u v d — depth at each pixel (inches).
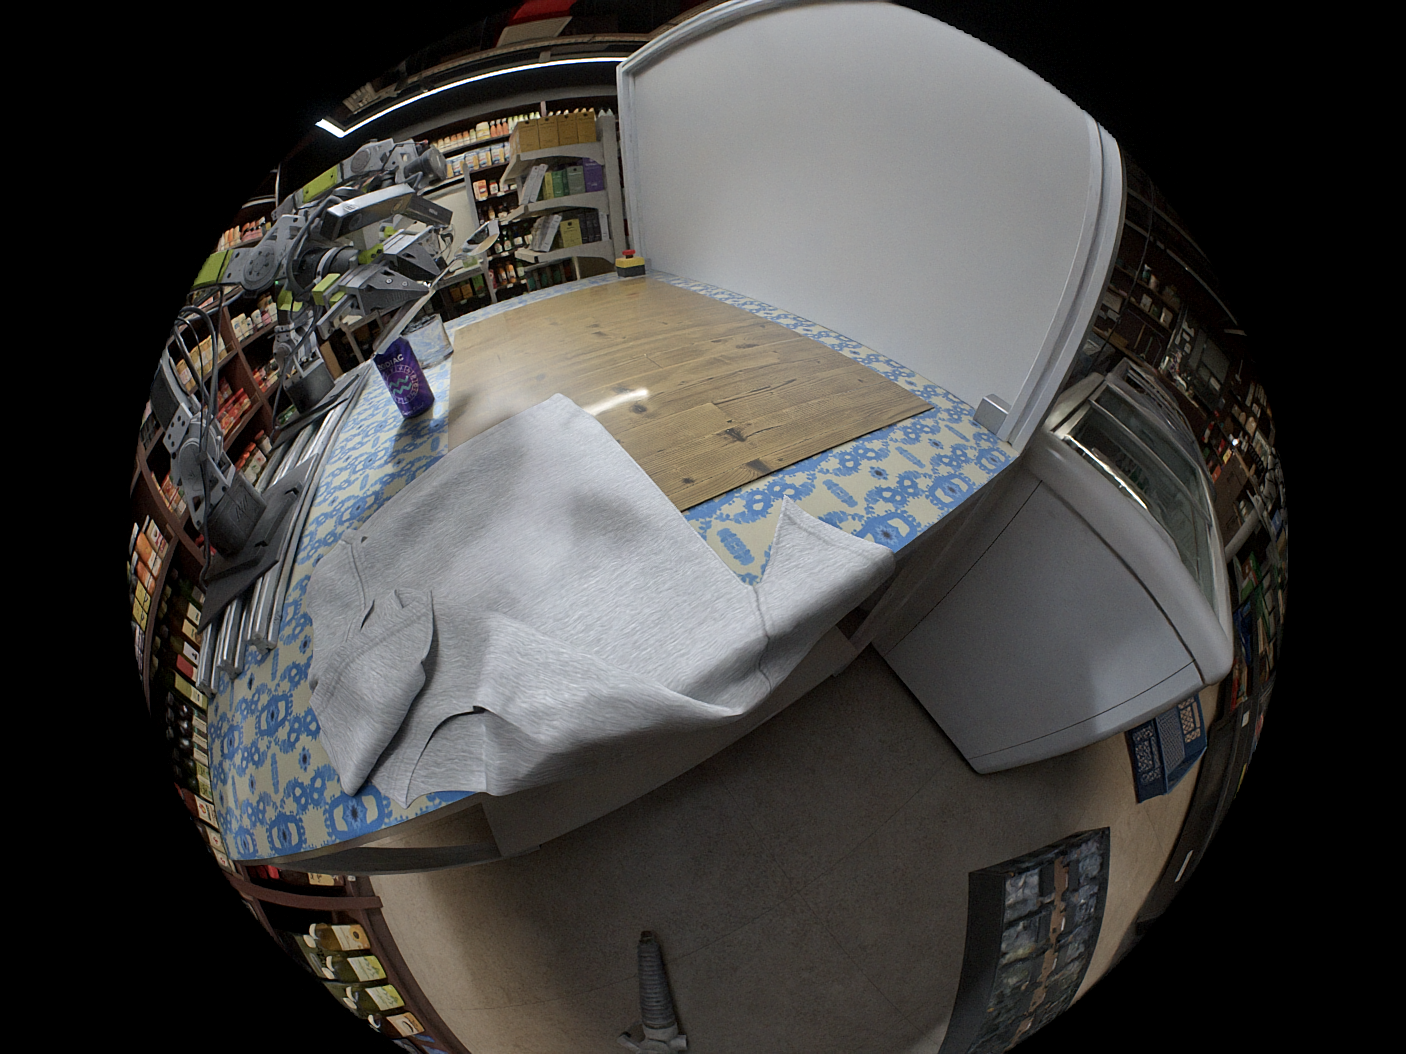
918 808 30.45
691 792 33.27
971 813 28.99
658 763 27.50
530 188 38.16
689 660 8.07
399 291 8.88
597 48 38.25
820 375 16.86
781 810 31.84
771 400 15.09
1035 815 26.84
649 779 26.66
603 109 73.53
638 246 36.05
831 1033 14.59
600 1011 17.18
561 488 11.61
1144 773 23.00
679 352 18.63
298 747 5.74
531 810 24.42
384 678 6.50
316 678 6.25
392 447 14.66
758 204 20.15
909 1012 14.51
